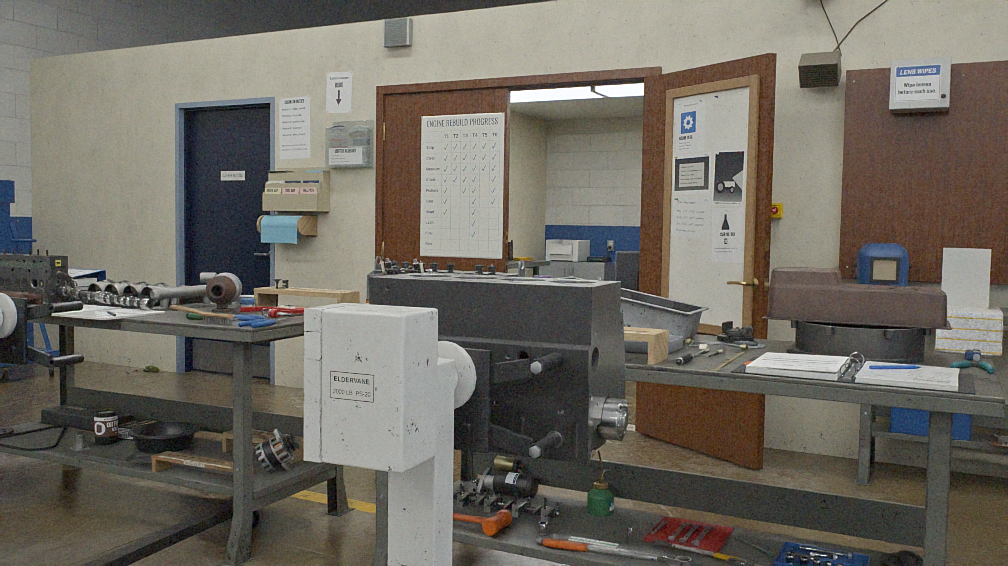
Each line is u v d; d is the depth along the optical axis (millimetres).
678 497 2912
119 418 3944
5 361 2381
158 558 3102
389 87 5812
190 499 3760
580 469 3069
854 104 4475
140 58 6887
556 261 9593
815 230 4641
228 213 6663
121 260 7085
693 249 4652
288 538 3318
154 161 6866
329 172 6077
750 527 3521
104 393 4110
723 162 4459
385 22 5761
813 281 2562
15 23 7373
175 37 8881
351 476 4136
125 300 3407
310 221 6090
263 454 3303
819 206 4627
